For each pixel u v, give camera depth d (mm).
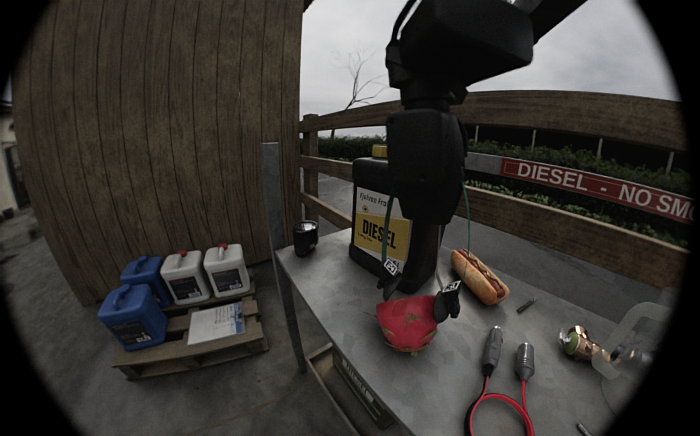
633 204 110
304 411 499
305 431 422
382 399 142
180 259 807
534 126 279
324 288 323
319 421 464
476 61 78
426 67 101
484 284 259
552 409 76
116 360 371
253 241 1367
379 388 155
